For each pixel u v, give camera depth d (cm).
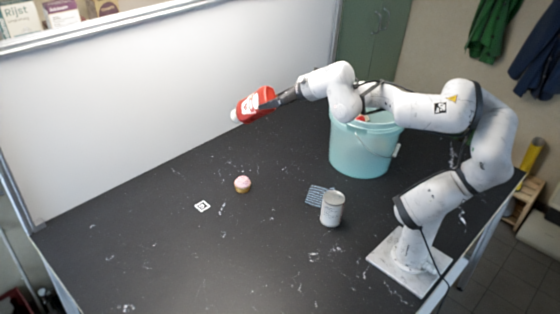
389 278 132.9
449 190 105.3
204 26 158.0
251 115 128.0
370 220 152.8
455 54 273.3
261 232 146.0
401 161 181.6
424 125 97.9
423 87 299.0
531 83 232.4
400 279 131.3
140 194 158.5
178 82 161.0
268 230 146.9
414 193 111.1
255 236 144.4
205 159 177.0
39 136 130.8
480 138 95.0
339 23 215.8
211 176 168.5
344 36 235.6
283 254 138.8
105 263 132.9
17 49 112.7
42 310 200.0
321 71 109.1
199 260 135.4
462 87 96.6
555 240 249.4
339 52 239.2
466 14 258.2
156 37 145.2
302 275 132.5
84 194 152.6
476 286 229.9
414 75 300.1
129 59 141.5
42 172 136.9
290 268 134.4
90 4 145.5
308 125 201.1
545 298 225.6
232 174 170.0
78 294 123.8
